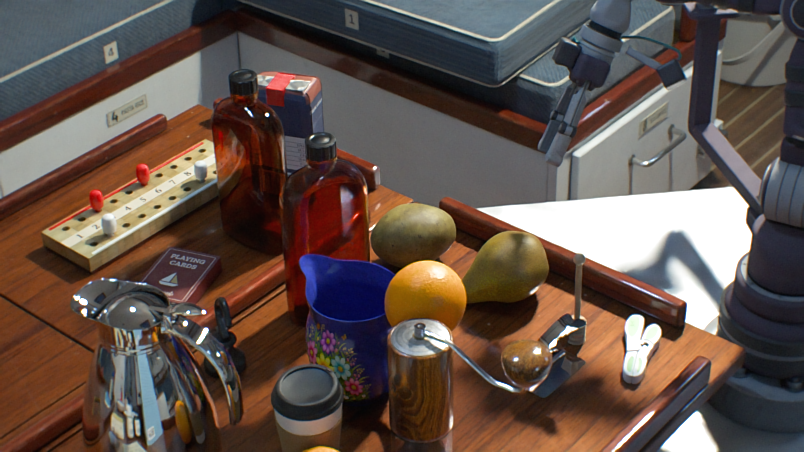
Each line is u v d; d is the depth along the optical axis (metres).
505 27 2.583
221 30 3.031
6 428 1.482
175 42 2.943
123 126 2.916
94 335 1.602
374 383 1.462
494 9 2.638
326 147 1.507
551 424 1.470
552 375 1.530
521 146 2.684
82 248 1.696
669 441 1.613
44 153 2.780
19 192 1.801
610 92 2.735
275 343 1.584
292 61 3.003
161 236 1.755
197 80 3.035
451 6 2.652
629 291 1.610
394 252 1.650
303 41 2.944
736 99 3.475
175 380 1.350
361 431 1.468
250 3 2.894
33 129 2.732
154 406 1.342
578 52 1.551
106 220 1.699
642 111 2.792
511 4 2.652
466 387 1.519
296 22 2.982
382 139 2.925
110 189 1.842
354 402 1.483
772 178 1.533
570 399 1.501
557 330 1.485
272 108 1.747
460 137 2.778
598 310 1.620
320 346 1.449
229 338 1.537
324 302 1.509
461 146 2.787
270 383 1.530
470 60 2.596
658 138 2.884
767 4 1.501
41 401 1.515
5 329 1.614
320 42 2.924
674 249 1.909
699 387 1.498
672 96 2.869
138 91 2.916
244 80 1.624
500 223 1.709
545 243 1.675
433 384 1.344
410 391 1.347
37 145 2.760
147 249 1.733
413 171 2.906
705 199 2.003
